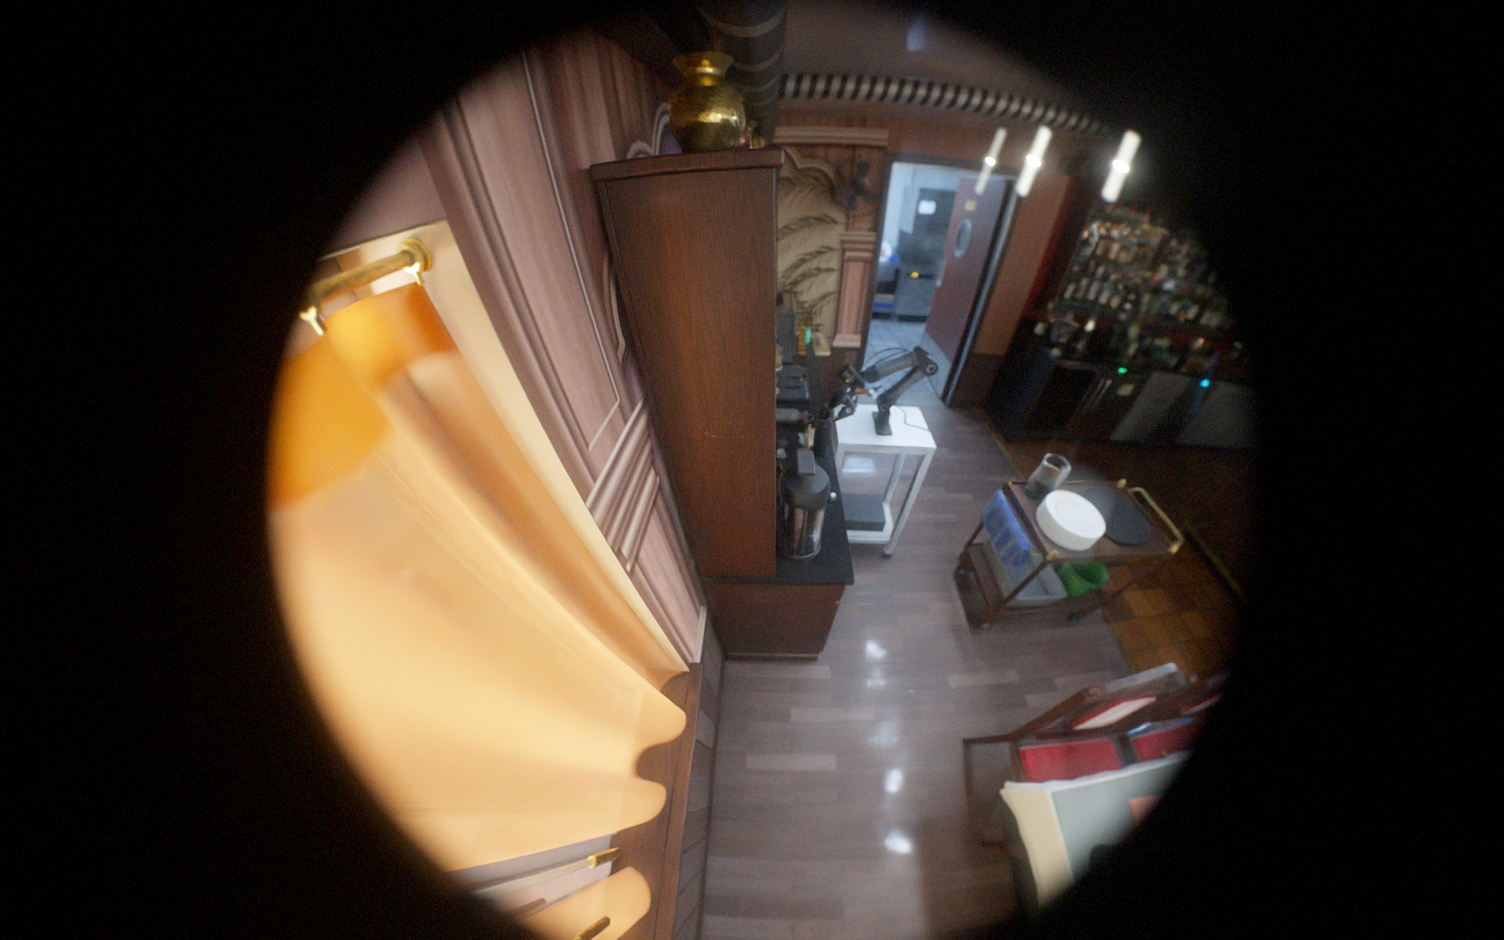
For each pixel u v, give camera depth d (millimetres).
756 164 380
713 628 1480
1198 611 1750
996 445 3008
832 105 1596
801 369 2108
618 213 431
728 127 468
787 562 1167
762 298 519
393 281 249
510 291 305
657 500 780
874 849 1172
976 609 1921
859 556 2219
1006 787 926
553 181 343
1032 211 2152
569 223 388
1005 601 1533
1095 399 2636
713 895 1073
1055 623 1816
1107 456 2891
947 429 3183
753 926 997
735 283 503
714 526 939
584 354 457
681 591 977
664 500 830
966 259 2835
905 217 4394
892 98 1070
